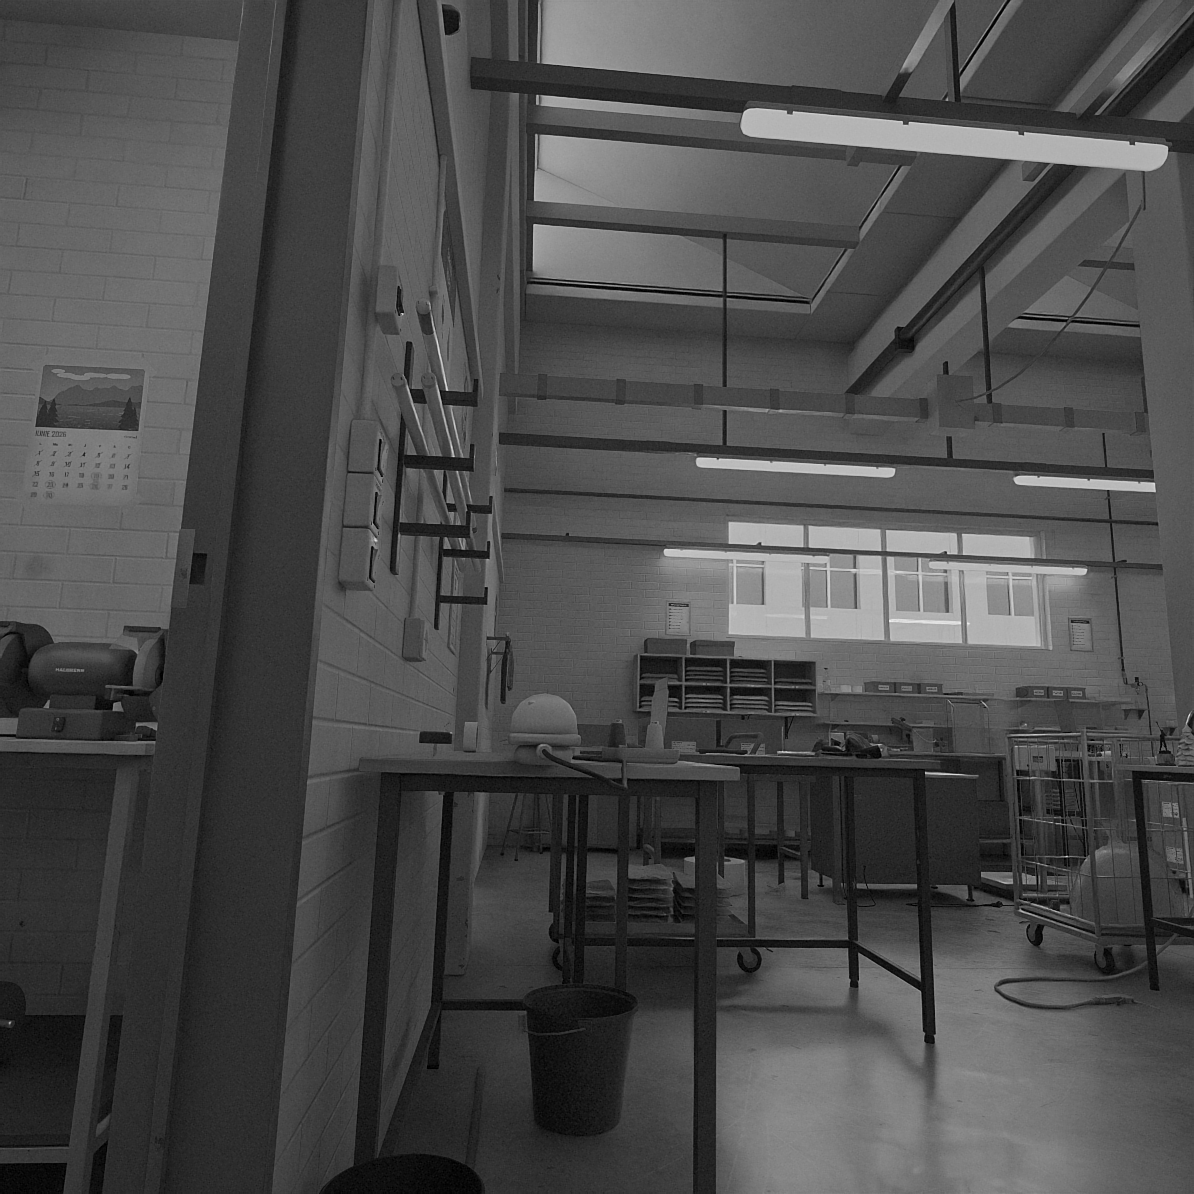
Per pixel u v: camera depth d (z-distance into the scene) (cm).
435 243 203.7
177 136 250.8
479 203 344.2
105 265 241.9
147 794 218.1
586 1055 190.7
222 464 105.8
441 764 129.8
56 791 216.3
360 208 122.7
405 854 201.6
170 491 232.2
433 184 201.1
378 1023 125.4
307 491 106.1
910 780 517.7
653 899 353.5
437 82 185.3
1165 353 410.9
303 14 117.8
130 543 228.9
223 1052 94.2
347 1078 140.7
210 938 96.1
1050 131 294.6
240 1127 93.1
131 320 239.8
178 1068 93.5
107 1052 178.9
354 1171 114.1
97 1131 148.1
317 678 109.0
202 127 252.0
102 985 146.5
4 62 250.2
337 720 121.7
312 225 112.4
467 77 272.5
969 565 789.5
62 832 214.8
